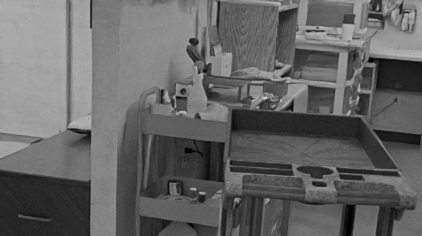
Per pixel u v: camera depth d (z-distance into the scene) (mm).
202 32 3732
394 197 1785
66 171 3102
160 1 3098
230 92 3521
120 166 2920
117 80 2784
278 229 4183
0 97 4217
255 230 3304
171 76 3365
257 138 2595
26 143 4291
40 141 3549
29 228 3123
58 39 4037
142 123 2865
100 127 2853
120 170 2926
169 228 3400
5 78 4177
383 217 2039
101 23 2737
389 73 6243
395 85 6258
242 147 2458
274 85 3490
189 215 2923
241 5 3882
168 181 3201
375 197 1780
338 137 2686
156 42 3119
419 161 5864
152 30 3054
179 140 3610
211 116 2855
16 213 3117
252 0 3518
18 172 3053
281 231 4078
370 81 6298
